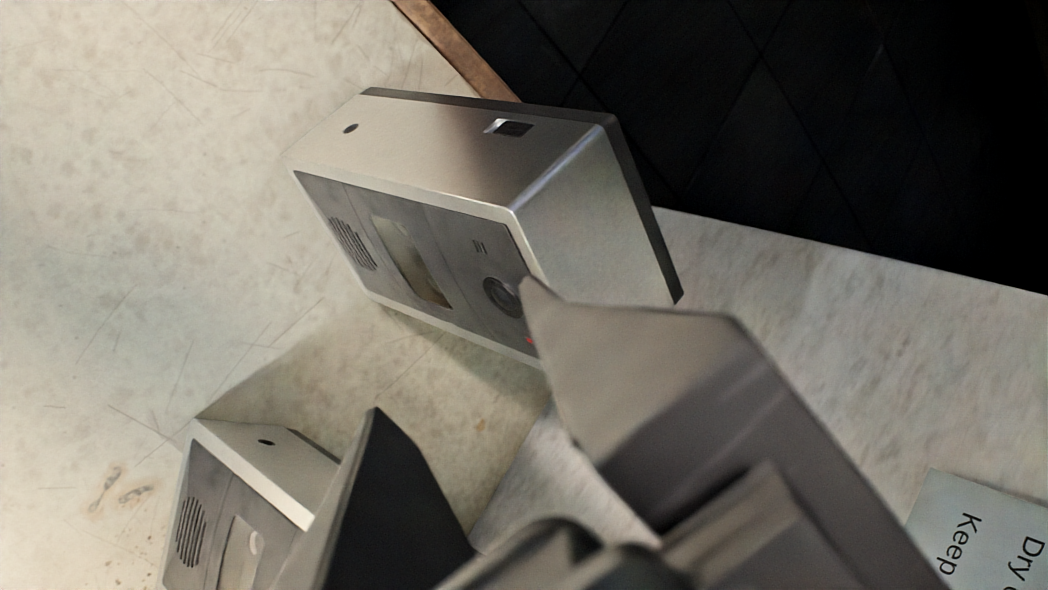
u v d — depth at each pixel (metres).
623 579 0.078
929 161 2.316
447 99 0.290
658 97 1.587
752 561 0.078
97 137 0.269
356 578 0.129
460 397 0.389
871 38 2.004
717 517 0.086
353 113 0.310
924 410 0.325
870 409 0.337
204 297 0.305
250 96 0.299
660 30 1.554
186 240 0.296
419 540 0.152
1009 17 2.124
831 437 0.096
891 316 0.351
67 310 0.275
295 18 0.303
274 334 0.325
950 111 2.343
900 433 0.326
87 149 0.268
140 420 0.299
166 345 0.299
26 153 0.256
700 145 1.688
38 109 0.256
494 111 0.269
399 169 0.265
